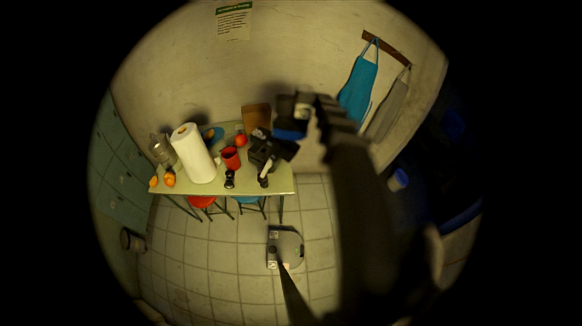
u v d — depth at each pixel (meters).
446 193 1.409
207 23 0.203
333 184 0.137
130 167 0.620
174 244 0.878
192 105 0.671
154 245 0.774
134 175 0.696
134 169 0.689
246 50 0.447
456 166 0.991
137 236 0.645
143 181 0.848
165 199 1.141
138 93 0.336
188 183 0.531
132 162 0.650
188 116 0.737
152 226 0.896
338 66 0.553
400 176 1.380
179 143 0.324
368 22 0.204
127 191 0.561
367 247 0.069
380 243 0.070
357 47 0.406
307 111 0.226
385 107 0.722
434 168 1.945
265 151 0.574
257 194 0.544
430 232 0.071
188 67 0.421
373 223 0.080
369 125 0.897
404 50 0.268
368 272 0.058
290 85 0.685
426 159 2.122
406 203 1.397
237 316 0.583
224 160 0.526
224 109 0.773
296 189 1.418
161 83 0.411
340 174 0.121
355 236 0.081
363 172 0.108
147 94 0.405
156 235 0.855
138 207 0.714
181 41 0.231
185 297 0.553
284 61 0.540
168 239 0.885
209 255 0.917
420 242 0.067
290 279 0.347
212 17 0.176
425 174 1.881
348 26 0.284
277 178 0.595
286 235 0.985
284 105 0.222
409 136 0.792
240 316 0.590
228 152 0.580
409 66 0.338
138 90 0.315
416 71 0.367
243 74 0.582
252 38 0.385
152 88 0.395
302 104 0.213
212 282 0.762
